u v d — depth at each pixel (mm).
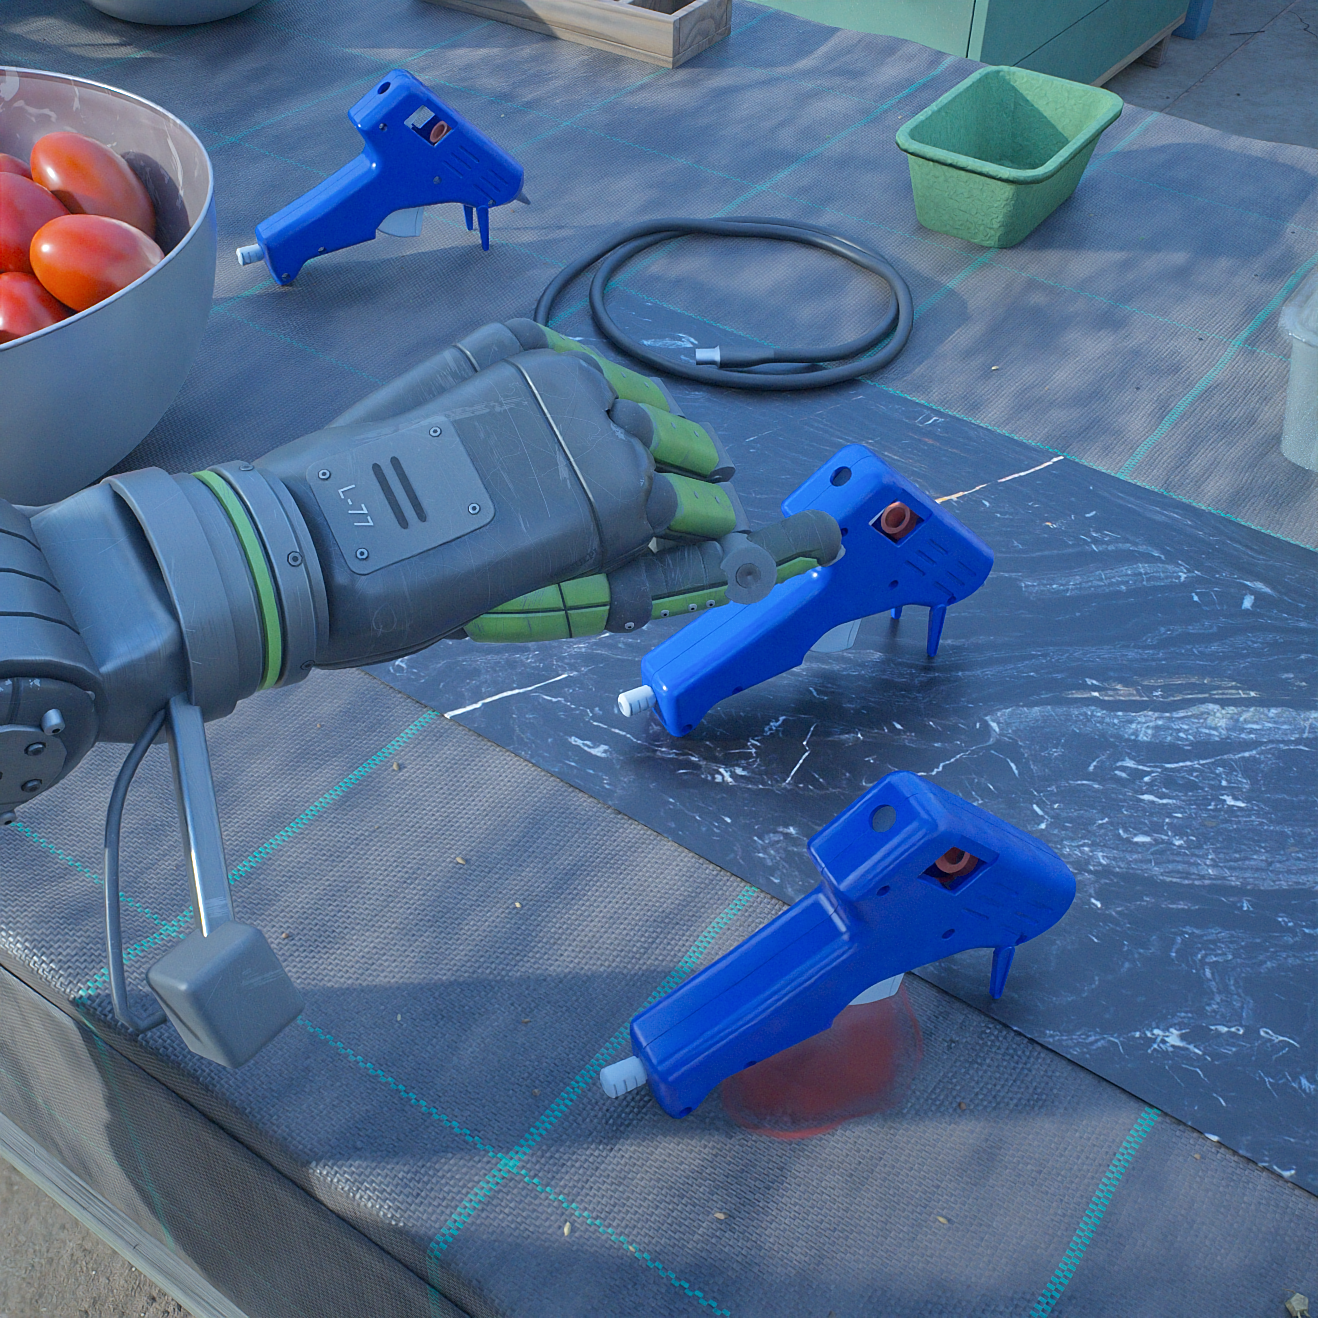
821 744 636
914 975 555
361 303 888
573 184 1001
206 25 1178
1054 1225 487
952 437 797
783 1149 505
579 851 595
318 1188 503
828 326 878
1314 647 684
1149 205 991
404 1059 527
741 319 882
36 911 565
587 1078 522
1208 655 679
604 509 419
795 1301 468
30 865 584
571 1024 538
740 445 789
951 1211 490
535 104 1087
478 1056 528
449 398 429
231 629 388
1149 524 747
